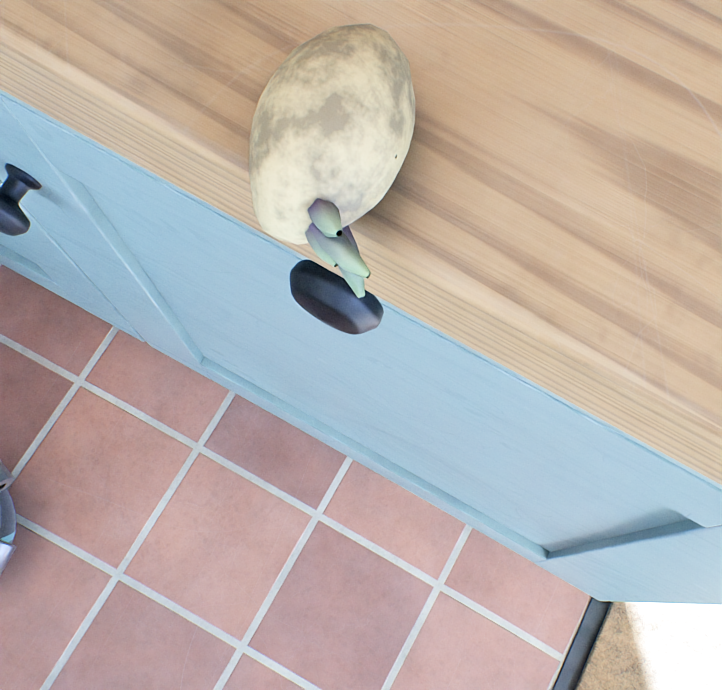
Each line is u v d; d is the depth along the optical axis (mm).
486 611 1061
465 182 217
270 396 887
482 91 223
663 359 208
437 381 508
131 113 219
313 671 1036
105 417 1094
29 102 253
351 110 187
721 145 222
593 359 209
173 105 218
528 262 212
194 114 217
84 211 542
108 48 220
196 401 1104
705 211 218
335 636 1046
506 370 393
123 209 527
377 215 213
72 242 653
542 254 213
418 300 231
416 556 1072
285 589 1056
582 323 209
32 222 662
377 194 195
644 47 227
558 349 211
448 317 231
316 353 610
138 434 1091
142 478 1079
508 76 224
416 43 225
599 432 404
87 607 1042
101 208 553
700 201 218
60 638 1034
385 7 227
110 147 251
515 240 214
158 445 1089
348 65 189
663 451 238
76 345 1114
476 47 225
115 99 219
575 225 215
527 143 220
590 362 209
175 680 1028
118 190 460
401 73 197
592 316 210
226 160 216
